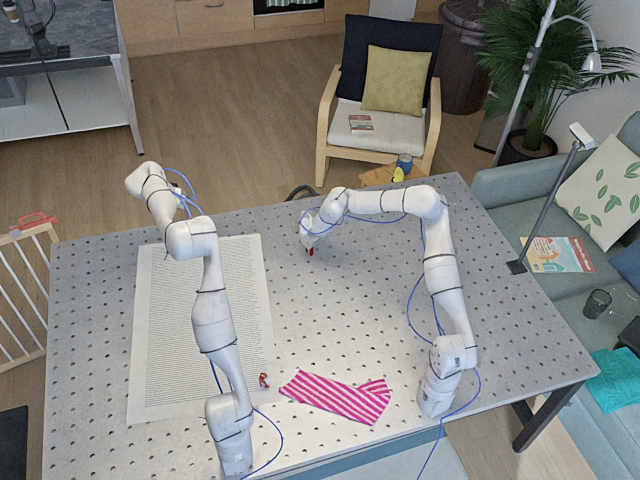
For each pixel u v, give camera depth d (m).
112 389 1.566
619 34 2.637
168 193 1.296
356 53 3.205
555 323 1.811
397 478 2.122
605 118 2.832
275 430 1.509
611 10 2.652
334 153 3.034
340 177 3.349
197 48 4.305
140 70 4.067
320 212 1.691
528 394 1.637
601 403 1.941
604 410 1.928
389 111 3.216
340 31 4.617
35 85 3.449
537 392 1.654
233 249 1.958
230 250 1.954
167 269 1.878
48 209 3.026
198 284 1.841
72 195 3.112
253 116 3.740
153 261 1.899
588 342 2.084
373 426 1.532
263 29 4.373
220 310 1.188
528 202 2.630
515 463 2.193
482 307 1.840
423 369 1.665
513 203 2.671
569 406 2.147
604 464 2.022
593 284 2.285
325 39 4.556
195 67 4.138
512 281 1.926
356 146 2.980
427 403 1.525
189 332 1.710
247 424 1.218
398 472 2.138
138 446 1.458
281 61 4.269
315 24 4.493
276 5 4.124
